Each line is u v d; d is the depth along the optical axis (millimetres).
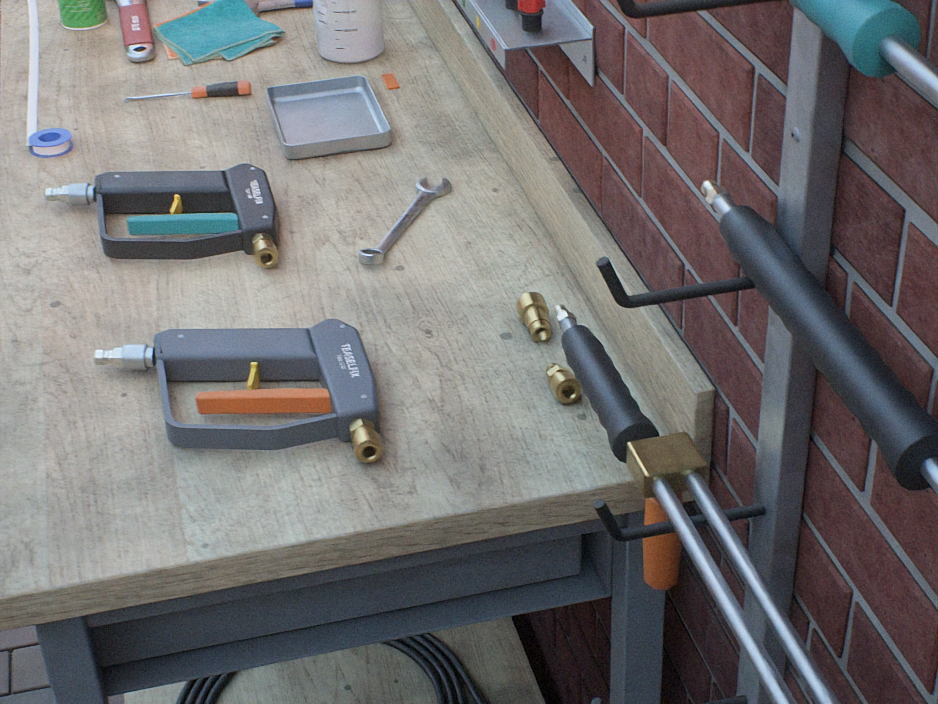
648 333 1365
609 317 1479
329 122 1913
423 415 1388
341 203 1736
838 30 816
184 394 1430
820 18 837
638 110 1353
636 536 1122
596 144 1508
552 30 1456
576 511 1302
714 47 1150
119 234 1694
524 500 1283
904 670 1011
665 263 1345
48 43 2171
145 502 1298
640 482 1161
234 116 1943
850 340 905
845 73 938
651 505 1186
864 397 869
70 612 1229
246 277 1605
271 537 1254
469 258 1622
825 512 1088
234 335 1450
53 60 2118
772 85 1066
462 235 1664
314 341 1439
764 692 1224
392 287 1578
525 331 1499
